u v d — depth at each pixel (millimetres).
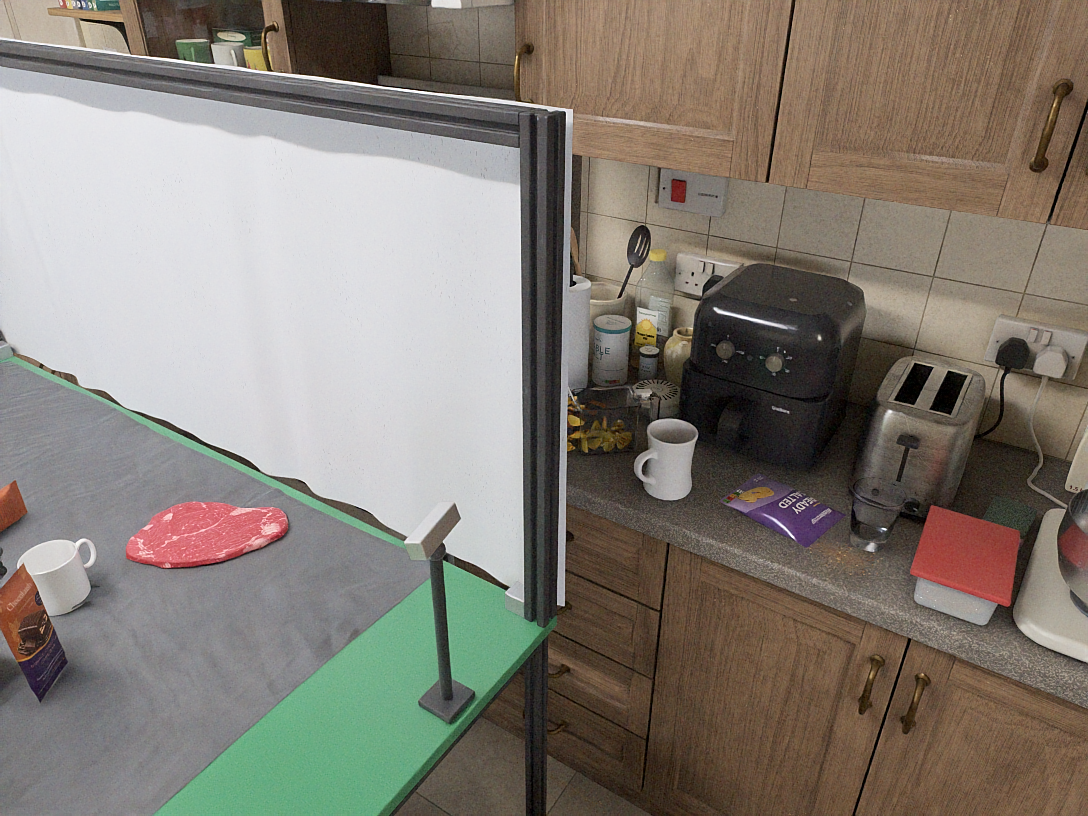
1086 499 1162
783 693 1396
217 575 1402
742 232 1689
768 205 1635
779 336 1358
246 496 1602
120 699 1172
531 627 1299
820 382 1375
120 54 1366
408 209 1145
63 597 1305
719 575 1362
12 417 1864
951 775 1273
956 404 1328
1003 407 1498
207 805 1030
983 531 1226
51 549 1343
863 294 1468
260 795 1042
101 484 1636
